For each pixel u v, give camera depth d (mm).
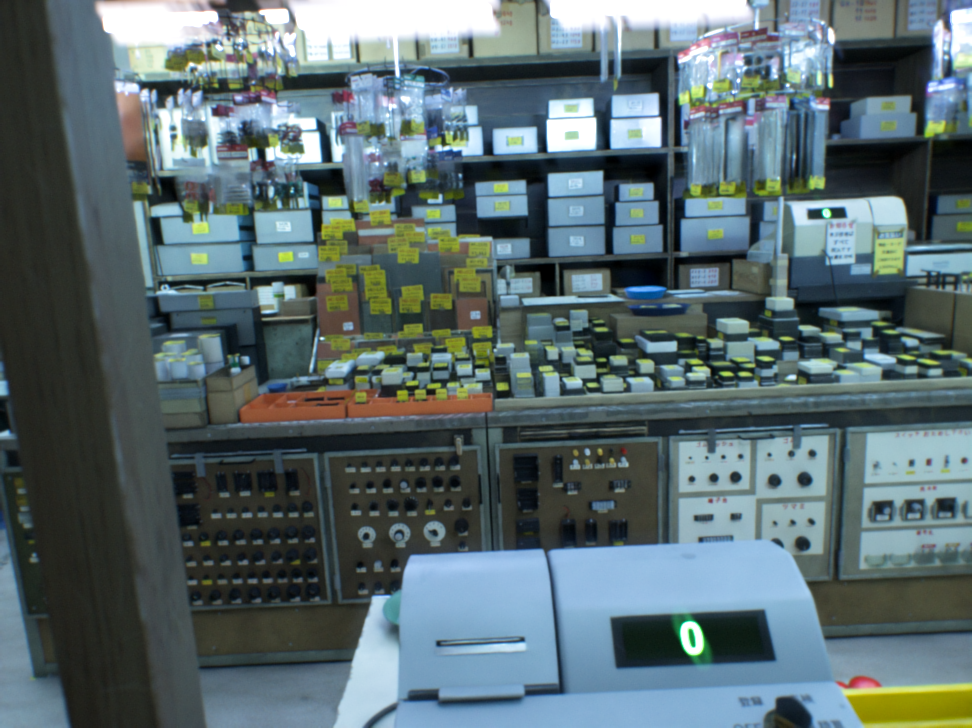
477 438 1921
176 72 2103
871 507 1953
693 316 2340
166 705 263
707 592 518
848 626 2039
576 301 2487
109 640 252
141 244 3468
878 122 3074
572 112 3061
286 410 1931
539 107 3352
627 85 3337
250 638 2033
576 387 1965
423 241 2580
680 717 461
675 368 2062
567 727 457
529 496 1939
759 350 2165
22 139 219
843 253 2389
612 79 3314
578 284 3195
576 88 3337
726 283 3206
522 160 3127
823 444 1921
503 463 1922
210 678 2007
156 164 2203
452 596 522
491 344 2505
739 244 3177
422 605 517
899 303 2485
